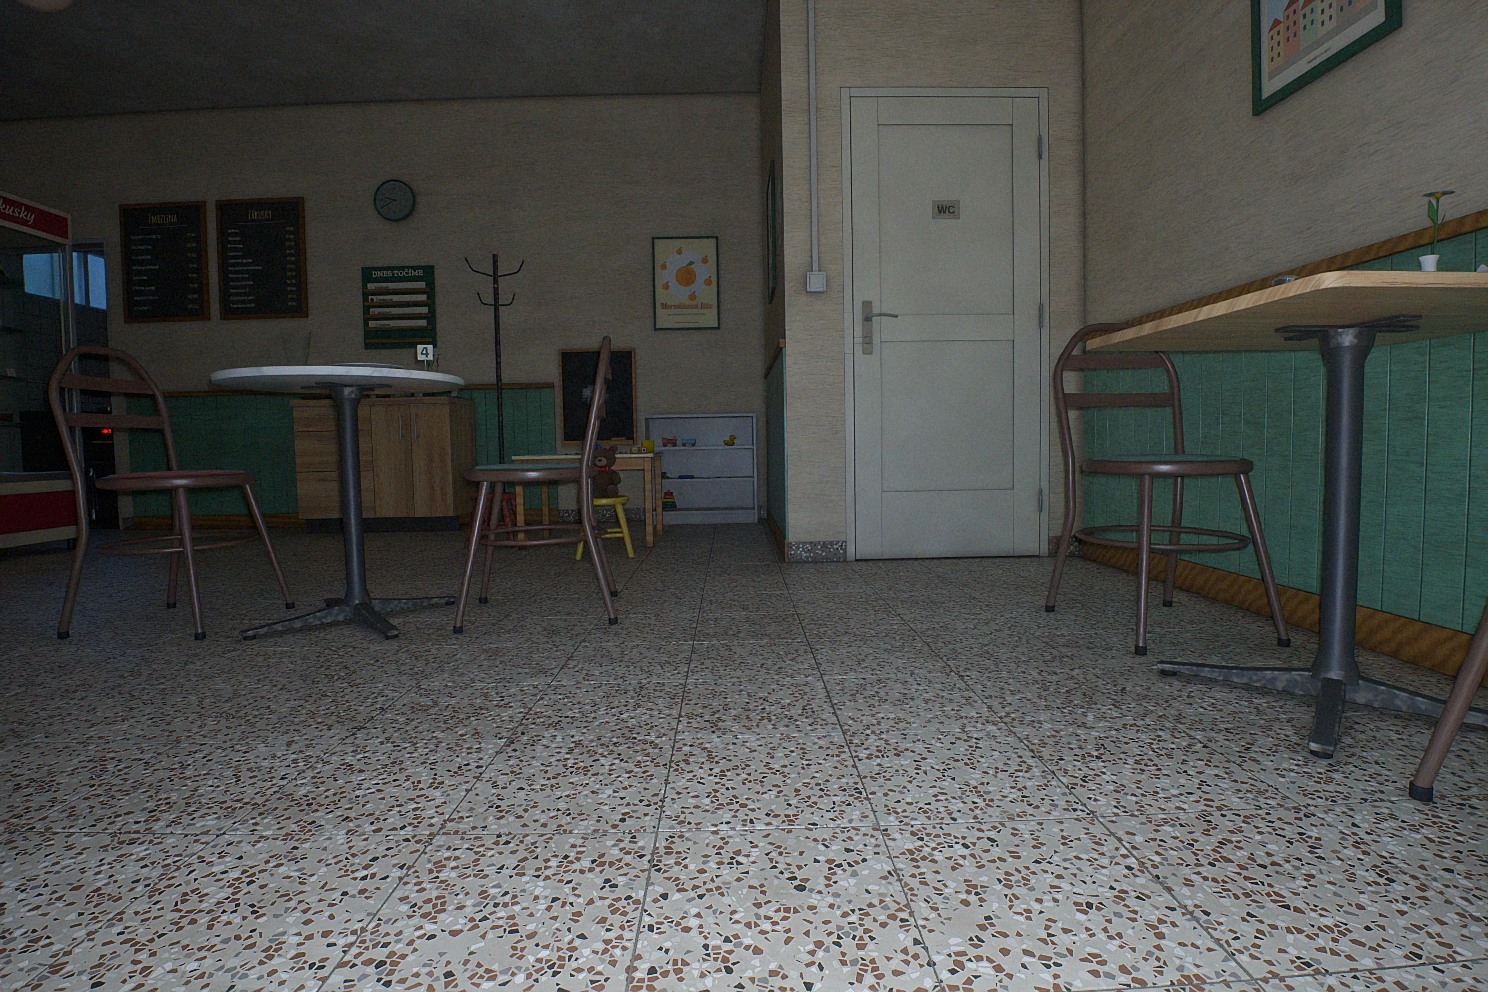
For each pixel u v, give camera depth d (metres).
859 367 2.984
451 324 4.716
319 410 4.297
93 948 0.693
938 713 1.313
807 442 2.998
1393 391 1.540
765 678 1.533
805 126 2.919
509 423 4.748
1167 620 1.933
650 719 1.312
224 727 1.284
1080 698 1.368
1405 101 1.490
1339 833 0.866
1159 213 2.423
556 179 4.669
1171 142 2.339
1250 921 0.713
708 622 2.028
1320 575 1.756
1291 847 0.841
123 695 1.456
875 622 1.991
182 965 0.673
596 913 0.760
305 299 4.673
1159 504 2.450
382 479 4.328
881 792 1.018
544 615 2.144
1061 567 2.023
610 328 4.733
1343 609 1.256
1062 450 3.015
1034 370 2.995
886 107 2.920
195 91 4.364
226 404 4.713
